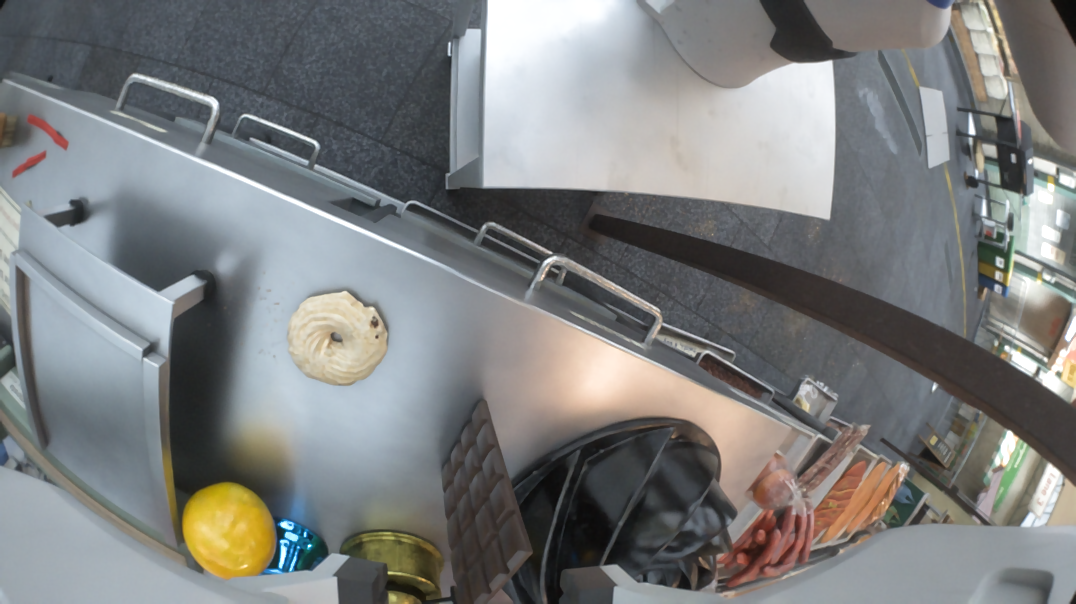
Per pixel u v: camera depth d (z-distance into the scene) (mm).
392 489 250
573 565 225
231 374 192
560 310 265
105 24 359
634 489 239
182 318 170
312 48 731
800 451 715
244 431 206
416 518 266
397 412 230
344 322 189
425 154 926
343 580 62
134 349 110
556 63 249
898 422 2781
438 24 799
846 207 1390
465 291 214
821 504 898
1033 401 95
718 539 246
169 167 139
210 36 601
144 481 137
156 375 117
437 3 772
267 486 224
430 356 223
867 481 1078
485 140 259
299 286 188
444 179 963
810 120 319
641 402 277
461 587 158
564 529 246
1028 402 101
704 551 236
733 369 948
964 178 1891
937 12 57
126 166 126
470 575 156
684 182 309
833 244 1437
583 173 286
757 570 760
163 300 117
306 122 806
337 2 695
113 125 111
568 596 77
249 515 180
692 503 232
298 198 177
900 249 1679
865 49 137
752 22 184
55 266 83
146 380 116
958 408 5577
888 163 1400
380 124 866
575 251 1128
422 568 250
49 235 76
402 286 204
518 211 1044
